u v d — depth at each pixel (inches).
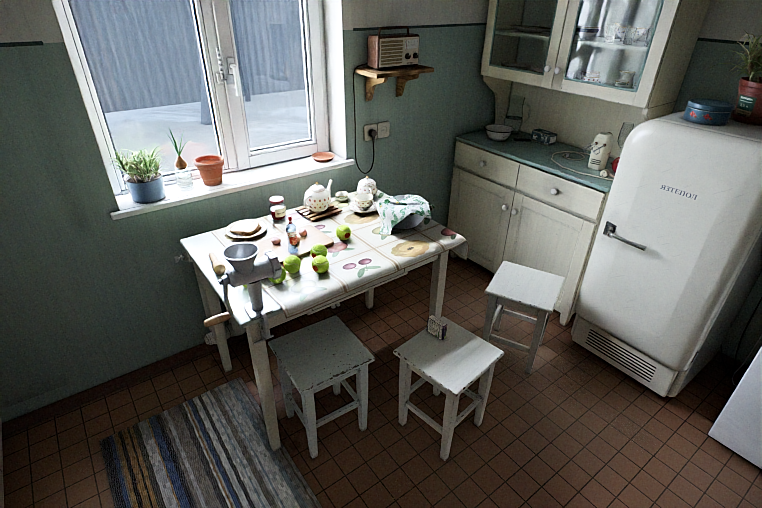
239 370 88.87
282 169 88.64
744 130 64.88
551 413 81.37
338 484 69.09
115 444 73.94
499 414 80.96
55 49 58.60
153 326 83.93
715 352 89.22
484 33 102.56
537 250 100.18
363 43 85.14
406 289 113.51
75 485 68.15
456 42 98.72
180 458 72.00
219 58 75.68
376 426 78.26
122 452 72.72
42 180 63.82
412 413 80.77
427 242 74.51
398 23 87.87
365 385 71.57
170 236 78.54
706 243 67.10
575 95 99.87
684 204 67.87
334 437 76.20
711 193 64.56
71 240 69.36
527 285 85.83
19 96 58.43
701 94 82.04
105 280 75.04
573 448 75.27
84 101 62.81
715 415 81.69
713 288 68.63
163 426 77.02
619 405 83.23
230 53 77.00
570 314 99.01
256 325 59.41
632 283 78.44
